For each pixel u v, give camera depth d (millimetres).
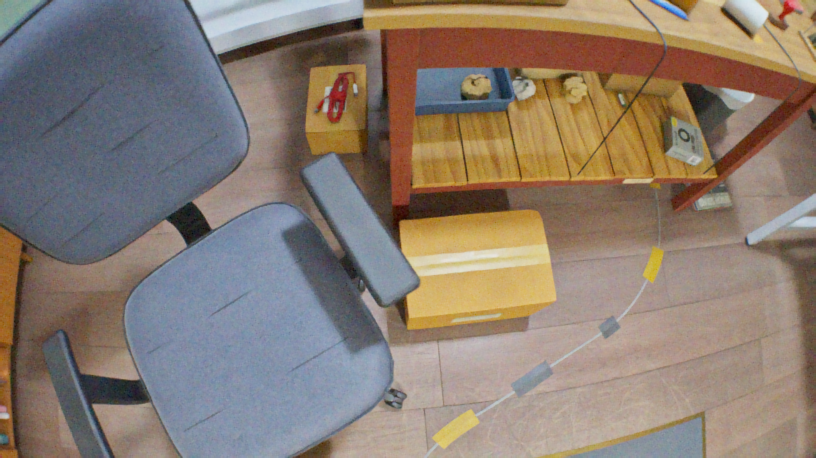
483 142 1081
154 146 549
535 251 1054
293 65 1514
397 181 1007
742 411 1113
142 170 567
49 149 425
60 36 326
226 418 691
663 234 1321
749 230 1333
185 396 701
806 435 1052
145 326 739
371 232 608
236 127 634
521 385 1168
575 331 1219
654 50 597
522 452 1107
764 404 1114
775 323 1212
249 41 1418
